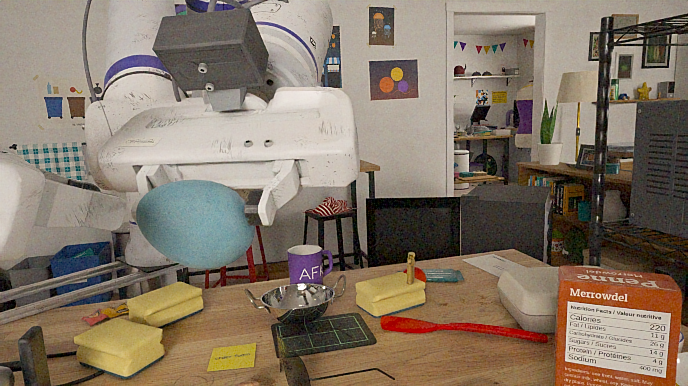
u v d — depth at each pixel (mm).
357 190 3929
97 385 726
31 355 604
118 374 741
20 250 167
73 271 3097
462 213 2341
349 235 3972
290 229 3833
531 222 2194
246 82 336
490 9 3966
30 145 3204
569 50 4242
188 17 320
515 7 4021
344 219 3939
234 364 767
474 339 819
